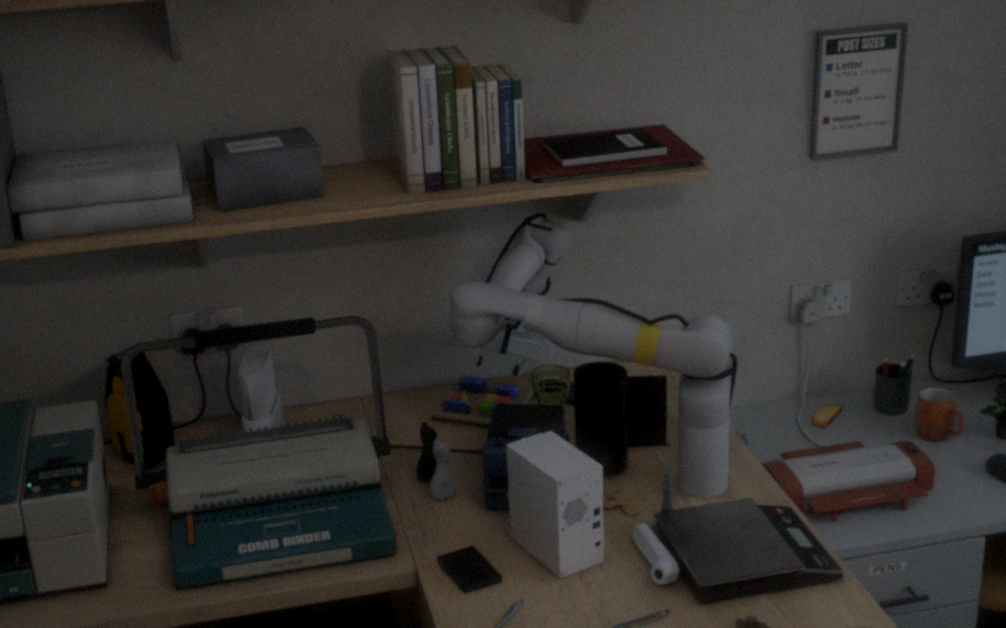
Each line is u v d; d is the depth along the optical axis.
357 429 2.735
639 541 2.476
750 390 3.312
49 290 2.861
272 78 2.802
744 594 2.337
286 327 2.625
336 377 3.069
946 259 3.297
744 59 3.005
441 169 2.703
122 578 2.480
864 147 3.135
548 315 2.566
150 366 2.816
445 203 2.657
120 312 2.910
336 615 3.244
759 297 3.225
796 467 2.910
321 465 2.612
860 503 2.833
